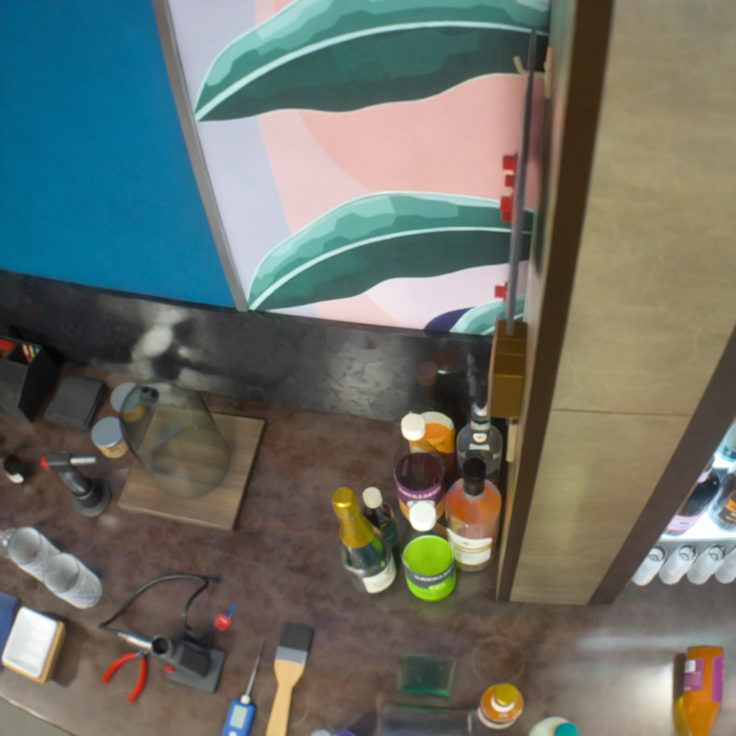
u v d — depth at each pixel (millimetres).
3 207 963
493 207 848
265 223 910
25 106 813
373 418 1184
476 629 855
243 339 1073
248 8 696
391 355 1048
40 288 1075
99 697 675
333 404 1170
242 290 1011
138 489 994
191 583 877
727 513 852
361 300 992
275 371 1123
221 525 960
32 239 1007
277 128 801
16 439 1053
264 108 783
